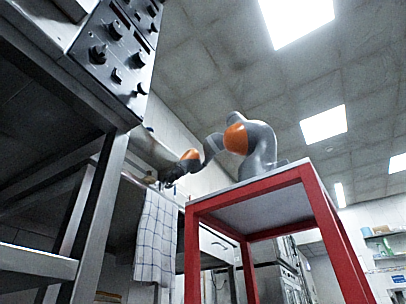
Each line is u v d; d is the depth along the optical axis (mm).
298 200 808
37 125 586
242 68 2562
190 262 690
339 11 2134
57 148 659
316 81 2729
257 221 951
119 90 545
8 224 1010
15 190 761
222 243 1383
